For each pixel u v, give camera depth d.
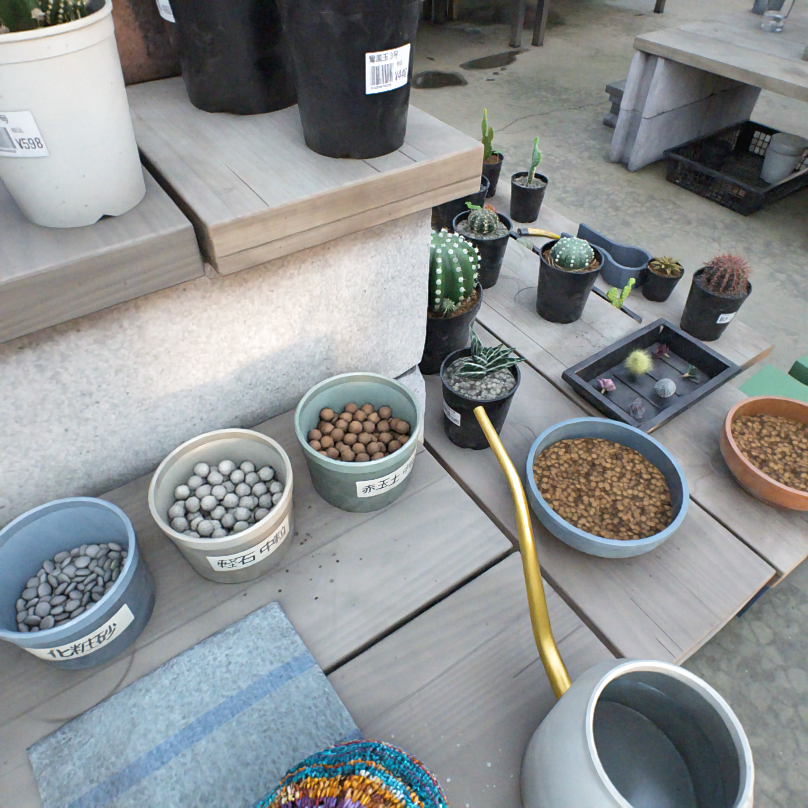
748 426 0.691
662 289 1.196
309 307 0.448
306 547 0.399
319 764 0.231
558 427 0.650
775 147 2.015
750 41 1.889
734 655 0.946
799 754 0.848
